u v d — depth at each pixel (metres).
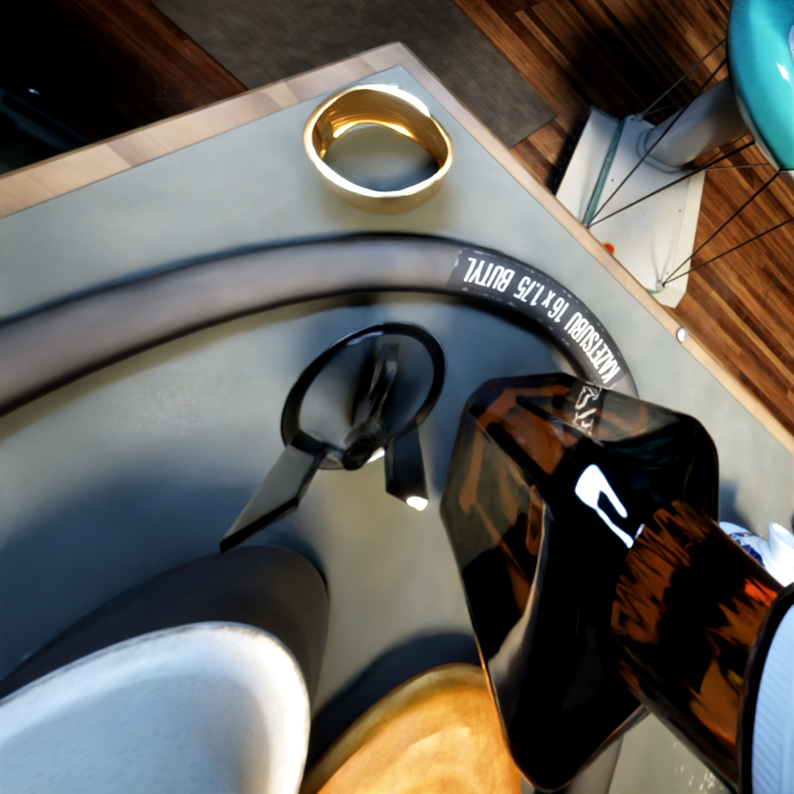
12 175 0.153
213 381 0.164
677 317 1.265
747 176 1.791
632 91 1.513
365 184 0.221
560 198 0.997
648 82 1.591
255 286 0.168
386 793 0.135
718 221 1.556
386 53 0.256
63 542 0.132
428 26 1.083
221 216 0.182
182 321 0.153
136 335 0.145
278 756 0.107
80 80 0.665
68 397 0.142
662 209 1.126
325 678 0.155
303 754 0.110
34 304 0.144
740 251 1.575
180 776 0.084
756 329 1.473
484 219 0.255
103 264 0.157
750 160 1.853
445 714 0.152
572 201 1.016
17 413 0.135
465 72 1.103
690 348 0.324
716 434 0.307
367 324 0.200
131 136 0.175
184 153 0.182
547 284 0.248
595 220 0.973
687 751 0.221
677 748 0.219
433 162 0.248
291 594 0.137
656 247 1.063
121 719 0.089
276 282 0.172
